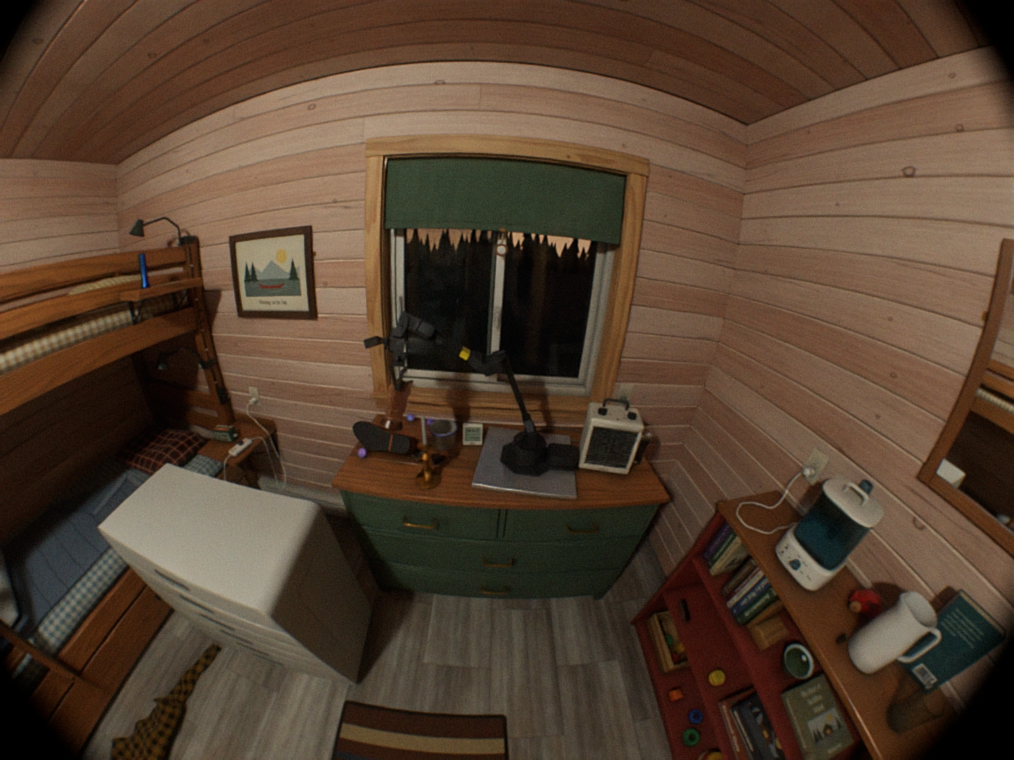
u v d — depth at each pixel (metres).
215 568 0.436
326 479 1.494
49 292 0.495
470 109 0.866
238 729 0.345
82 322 0.460
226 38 0.388
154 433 1.068
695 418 1.314
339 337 1.182
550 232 1.027
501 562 1.012
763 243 0.868
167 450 0.995
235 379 1.264
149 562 0.364
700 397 1.290
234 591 0.407
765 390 0.873
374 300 1.110
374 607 1.070
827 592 0.343
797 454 0.681
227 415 1.280
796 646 0.354
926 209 0.227
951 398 0.203
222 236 0.993
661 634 0.843
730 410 1.064
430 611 1.103
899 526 0.271
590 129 0.887
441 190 0.976
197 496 0.610
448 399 1.248
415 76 0.806
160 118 0.600
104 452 0.866
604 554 1.007
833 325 0.581
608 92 0.825
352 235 1.030
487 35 0.639
